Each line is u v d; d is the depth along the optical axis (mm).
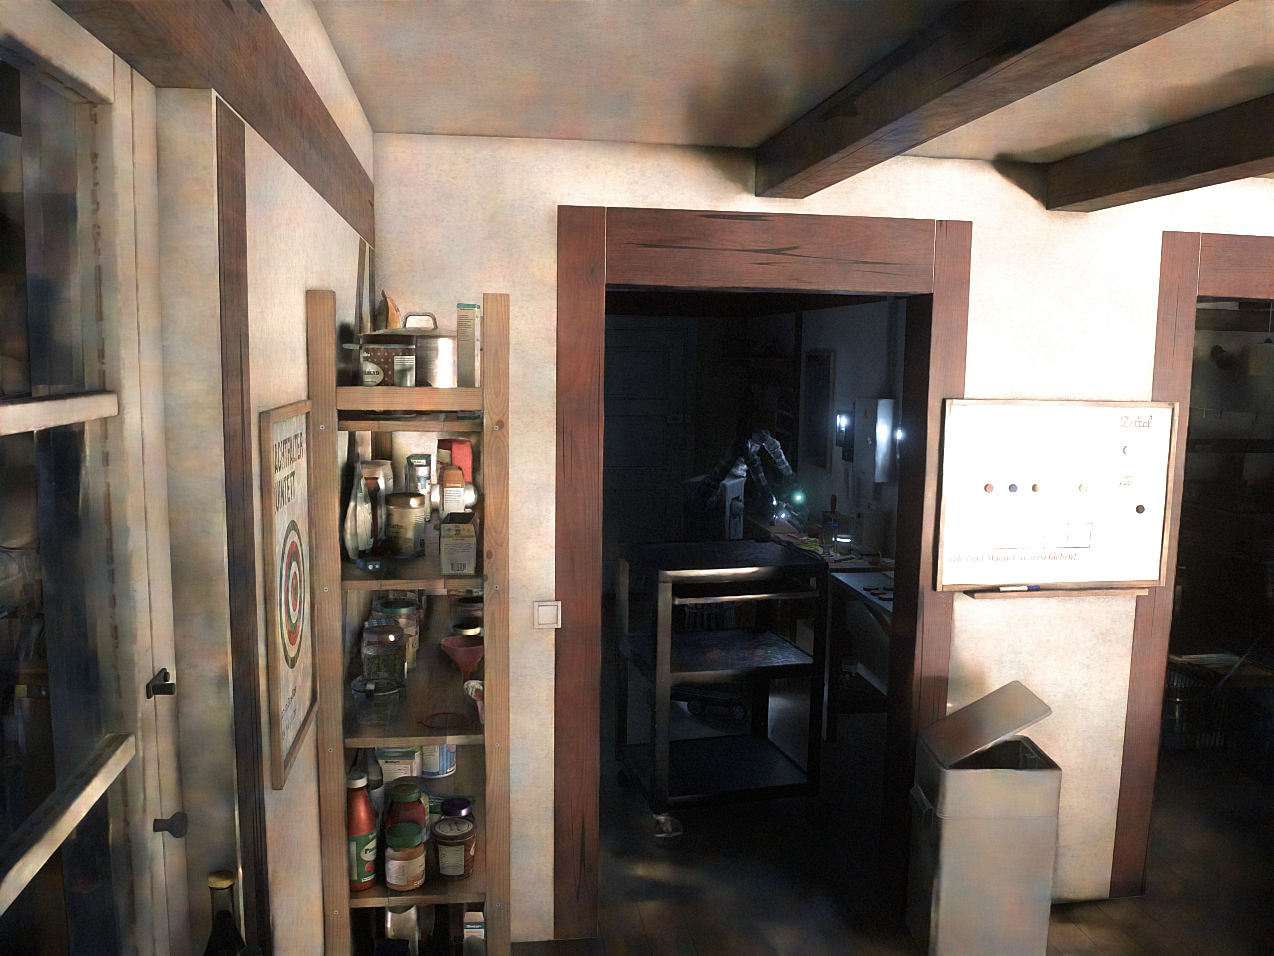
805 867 3788
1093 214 3236
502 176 2973
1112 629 3427
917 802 3187
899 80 2009
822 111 2463
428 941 2406
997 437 3271
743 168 3066
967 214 3178
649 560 3979
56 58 843
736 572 3852
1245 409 8685
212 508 1180
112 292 1008
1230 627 7279
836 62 2141
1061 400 3281
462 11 1851
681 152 3035
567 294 3039
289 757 1517
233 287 1229
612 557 8084
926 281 3185
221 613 1196
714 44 2034
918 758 3282
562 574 3142
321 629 1831
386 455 2960
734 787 4014
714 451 8085
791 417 6830
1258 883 3657
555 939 3290
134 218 1054
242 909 1255
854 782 4559
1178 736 5121
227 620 1202
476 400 1822
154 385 1119
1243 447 8726
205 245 1143
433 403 1813
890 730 3533
